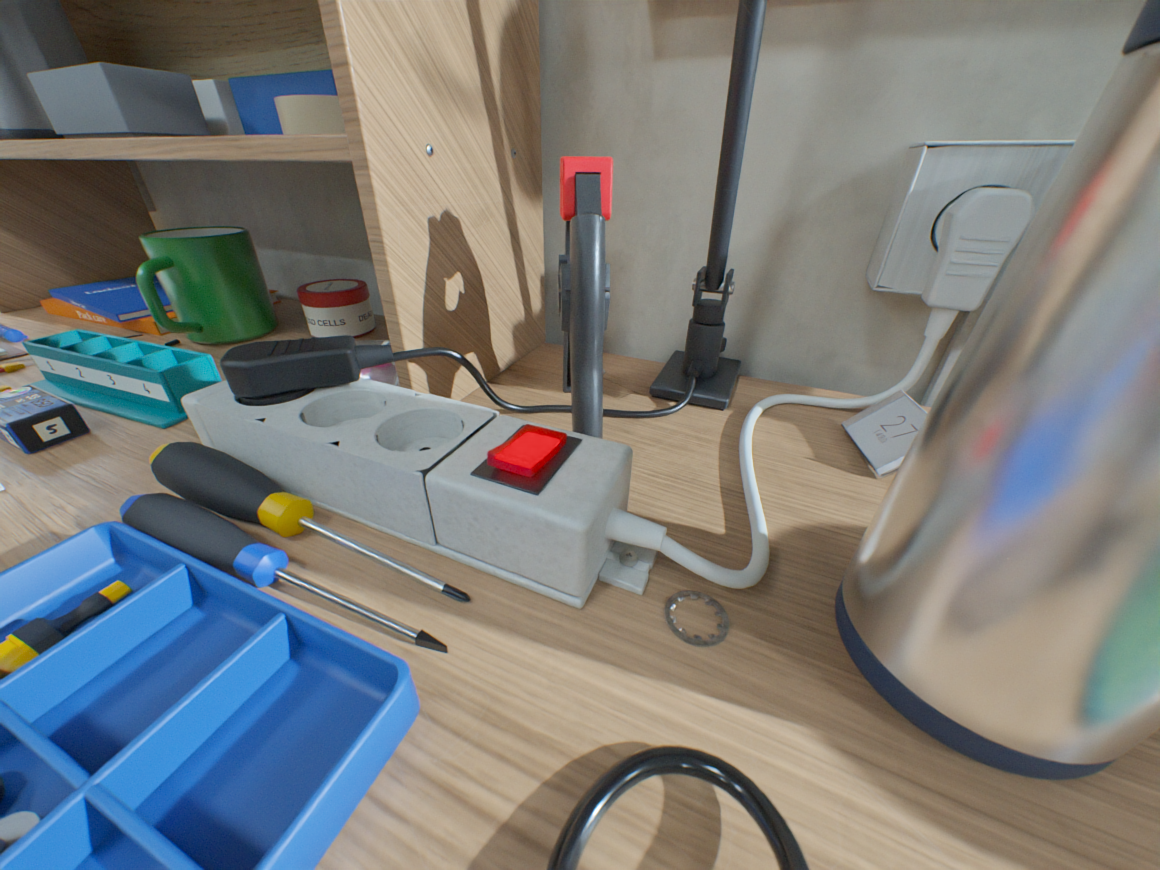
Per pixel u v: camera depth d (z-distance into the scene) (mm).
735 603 175
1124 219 79
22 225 493
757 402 323
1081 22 228
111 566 184
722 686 148
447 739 133
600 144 346
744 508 224
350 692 142
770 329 359
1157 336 77
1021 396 95
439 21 231
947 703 122
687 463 257
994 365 102
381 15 201
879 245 291
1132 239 78
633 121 330
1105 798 122
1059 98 243
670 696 145
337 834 112
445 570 188
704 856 111
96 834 109
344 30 187
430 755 130
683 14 290
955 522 111
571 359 242
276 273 571
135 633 153
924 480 120
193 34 424
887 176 286
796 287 337
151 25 439
